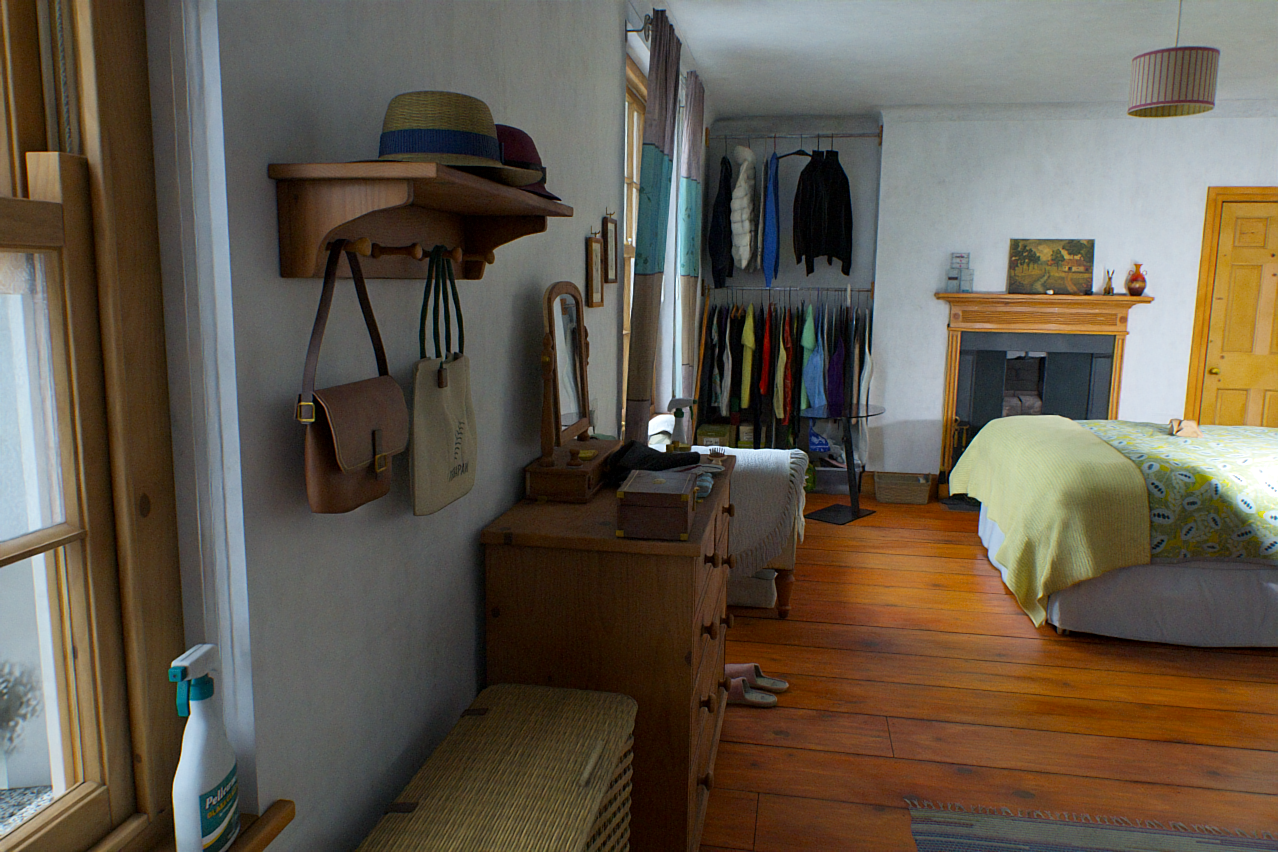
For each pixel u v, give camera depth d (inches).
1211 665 141.90
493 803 58.41
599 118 123.51
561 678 81.83
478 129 51.03
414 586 69.27
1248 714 125.64
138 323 44.55
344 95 55.82
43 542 40.43
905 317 246.32
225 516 47.51
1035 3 149.47
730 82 212.30
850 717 123.25
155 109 44.84
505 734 67.22
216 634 48.66
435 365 63.64
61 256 40.71
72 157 40.76
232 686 48.97
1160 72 138.51
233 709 49.17
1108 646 148.92
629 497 78.18
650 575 78.96
